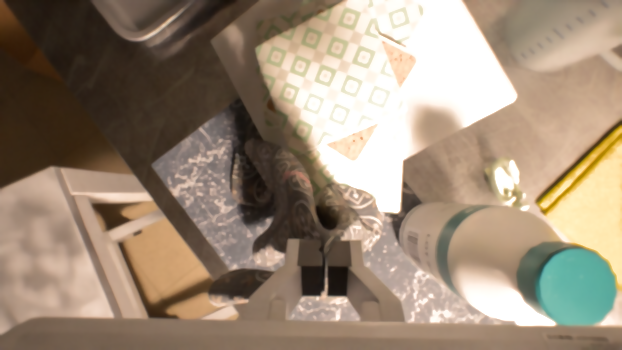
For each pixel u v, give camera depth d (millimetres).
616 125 465
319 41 308
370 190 347
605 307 205
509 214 269
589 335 109
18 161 1364
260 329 113
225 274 214
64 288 423
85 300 423
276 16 348
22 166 1363
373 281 138
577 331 111
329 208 283
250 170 450
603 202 449
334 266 146
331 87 304
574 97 468
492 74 317
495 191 442
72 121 1373
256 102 383
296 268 145
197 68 469
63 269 425
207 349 107
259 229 456
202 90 468
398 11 305
